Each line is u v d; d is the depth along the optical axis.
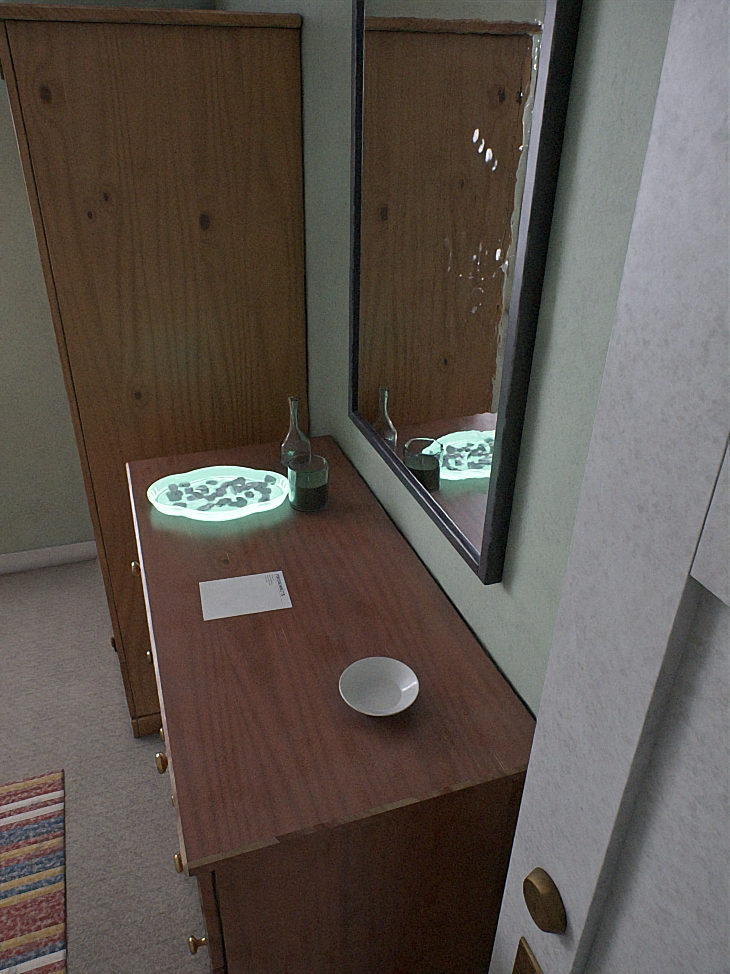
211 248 1.639
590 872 0.560
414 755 0.913
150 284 1.634
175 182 1.552
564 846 0.593
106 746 2.220
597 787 0.533
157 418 1.788
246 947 0.925
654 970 0.523
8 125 2.272
